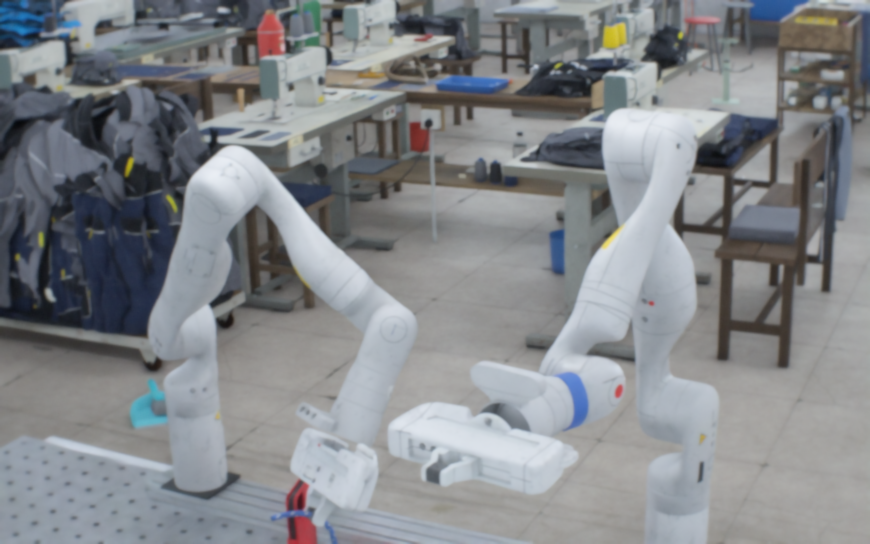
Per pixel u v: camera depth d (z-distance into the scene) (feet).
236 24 31.061
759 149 21.655
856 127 29.915
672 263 5.884
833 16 30.605
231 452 14.890
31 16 24.719
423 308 19.197
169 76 23.736
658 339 6.070
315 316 19.007
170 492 7.884
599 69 22.103
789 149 27.913
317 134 19.090
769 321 18.281
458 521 13.274
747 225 16.895
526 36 36.593
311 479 6.583
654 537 6.505
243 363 17.397
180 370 7.745
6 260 17.584
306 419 6.438
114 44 27.068
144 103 16.732
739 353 17.216
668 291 5.910
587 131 16.620
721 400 15.833
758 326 16.701
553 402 5.164
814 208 18.122
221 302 18.069
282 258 19.948
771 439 14.763
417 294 19.775
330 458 6.529
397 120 24.901
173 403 7.654
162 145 16.488
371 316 6.631
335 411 6.500
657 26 44.365
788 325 16.501
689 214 23.382
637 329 6.106
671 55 22.629
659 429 6.322
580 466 14.337
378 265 21.127
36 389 16.699
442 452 4.859
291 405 16.088
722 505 13.365
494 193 25.024
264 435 15.299
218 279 6.968
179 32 28.272
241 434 15.336
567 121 30.913
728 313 16.792
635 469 14.218
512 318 18.708
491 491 13.862
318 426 6.341
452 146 28.774
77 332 17.351
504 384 5.032
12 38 25.077
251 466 14.548
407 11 35.197
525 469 4.695
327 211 19.423
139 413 15.920
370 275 20.669
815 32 28.100
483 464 4.832
